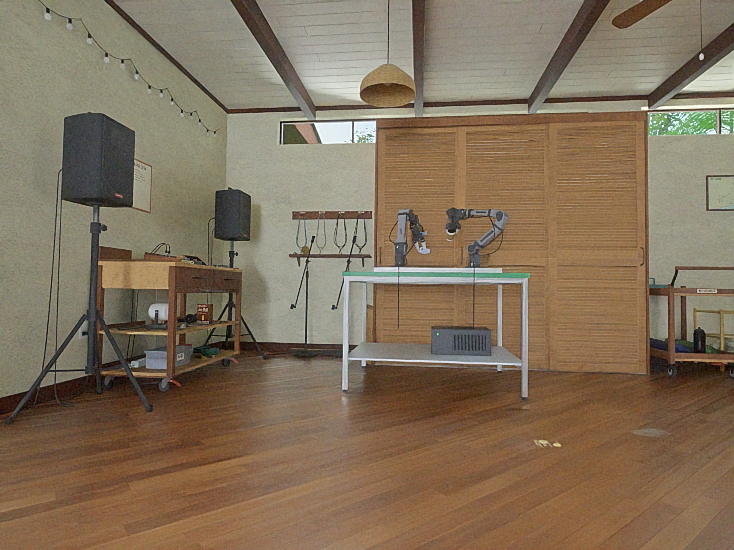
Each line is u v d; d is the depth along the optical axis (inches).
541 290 156.81
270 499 57.67
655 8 105.98
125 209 132.52
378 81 110.15
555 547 47.73
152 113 145.37
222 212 168.57
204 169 180.69
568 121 155.94
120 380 128.88
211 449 75.17
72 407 99.73
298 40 144.41
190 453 73.19
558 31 137.40
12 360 96.16
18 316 97.49
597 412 101.68
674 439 83.62
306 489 60.69
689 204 177.48
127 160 103.05
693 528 52.00
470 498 58.72
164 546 46.92
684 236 177.25
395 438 81.98
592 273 153.98
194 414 95.59
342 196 193.85
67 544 47.03
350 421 92.12
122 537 48.48
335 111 195.64
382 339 163.39
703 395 120.20
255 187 198.56
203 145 179.66
